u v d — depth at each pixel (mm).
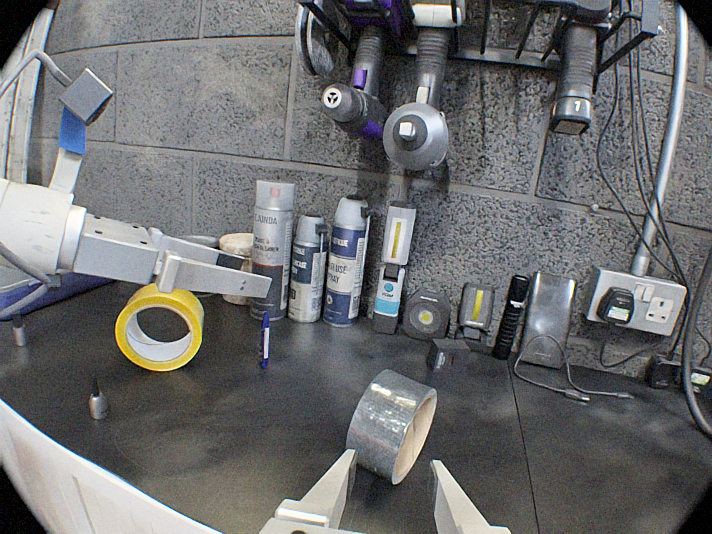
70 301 582
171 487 288
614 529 287
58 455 306
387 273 611
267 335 470
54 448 305
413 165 457
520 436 413
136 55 728
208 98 705
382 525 285
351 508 298
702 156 495
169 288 305
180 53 698
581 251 585
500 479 346
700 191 508
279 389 447
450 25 439
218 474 311
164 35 698
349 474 208
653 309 531
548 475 355
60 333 483
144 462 307
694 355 567
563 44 421
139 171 796
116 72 755
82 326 513
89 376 407
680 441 414
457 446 388
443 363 530
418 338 629
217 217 764
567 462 375
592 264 584
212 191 752
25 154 818
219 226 768
